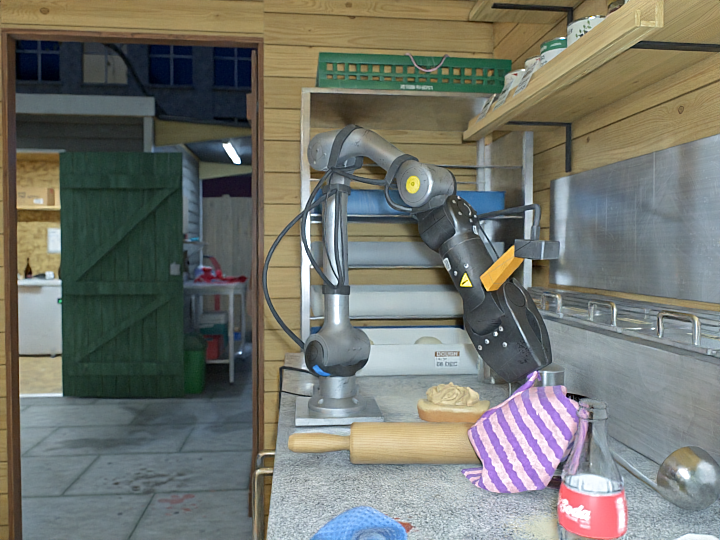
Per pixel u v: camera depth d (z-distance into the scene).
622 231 1.398
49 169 7.244
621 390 0.918
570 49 1.105
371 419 1.004
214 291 5.994
